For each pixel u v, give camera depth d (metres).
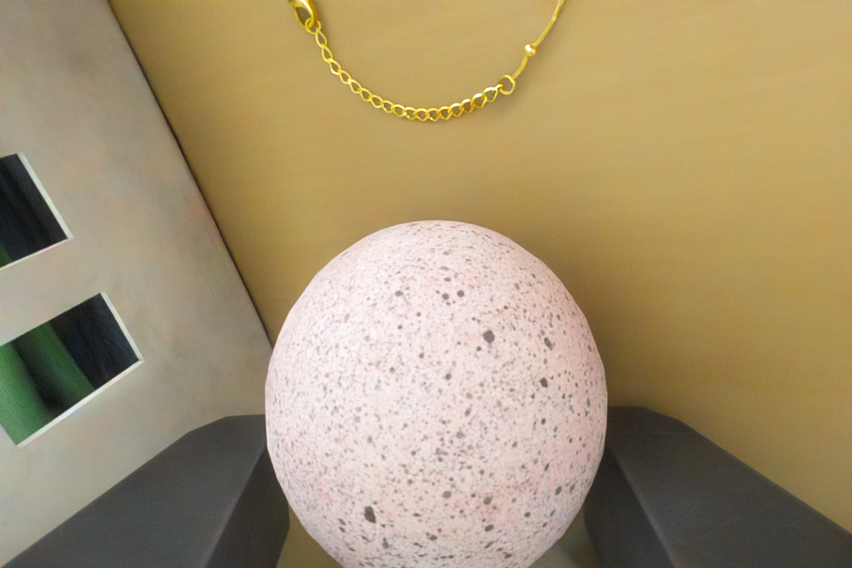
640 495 0.086
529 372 0.078
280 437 0.086
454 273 0.080
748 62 0.082
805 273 0.091
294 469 0.084
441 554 0.080
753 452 0.110
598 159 0.099
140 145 0.151
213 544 0.078
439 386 0.074
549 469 0.080
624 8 0.087
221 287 0.169
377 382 0.075
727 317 0.100
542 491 0.080
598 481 0.106
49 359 0.165
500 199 0.114
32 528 0.124
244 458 0.097
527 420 0.077
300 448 0.082
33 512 0.124
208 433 0.105
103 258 0.140
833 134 0.081
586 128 0.098
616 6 0.087
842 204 0.084
